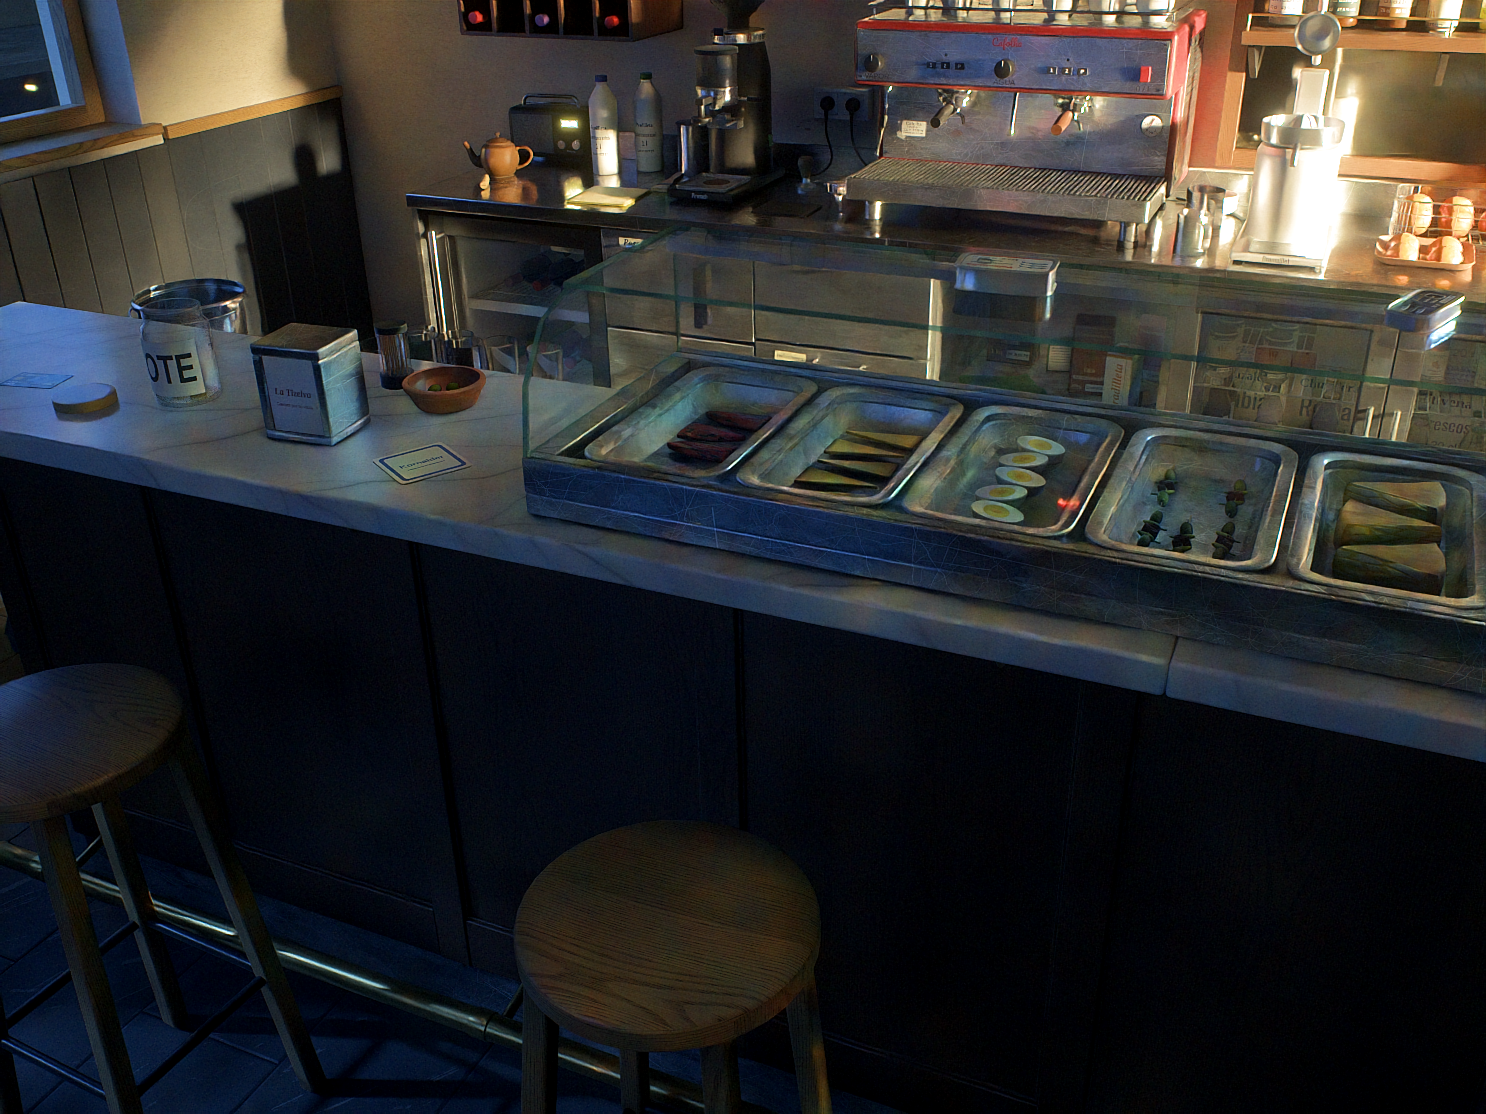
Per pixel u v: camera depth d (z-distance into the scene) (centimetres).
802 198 367.8
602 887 152.9
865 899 188.2
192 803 192.2
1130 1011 177.6
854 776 179.7
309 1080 219.3
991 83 315.9
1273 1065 172.0
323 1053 229.2
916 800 177.2
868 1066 200.6
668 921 148.1
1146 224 337.1
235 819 241.1
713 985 139.3
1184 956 170.5
